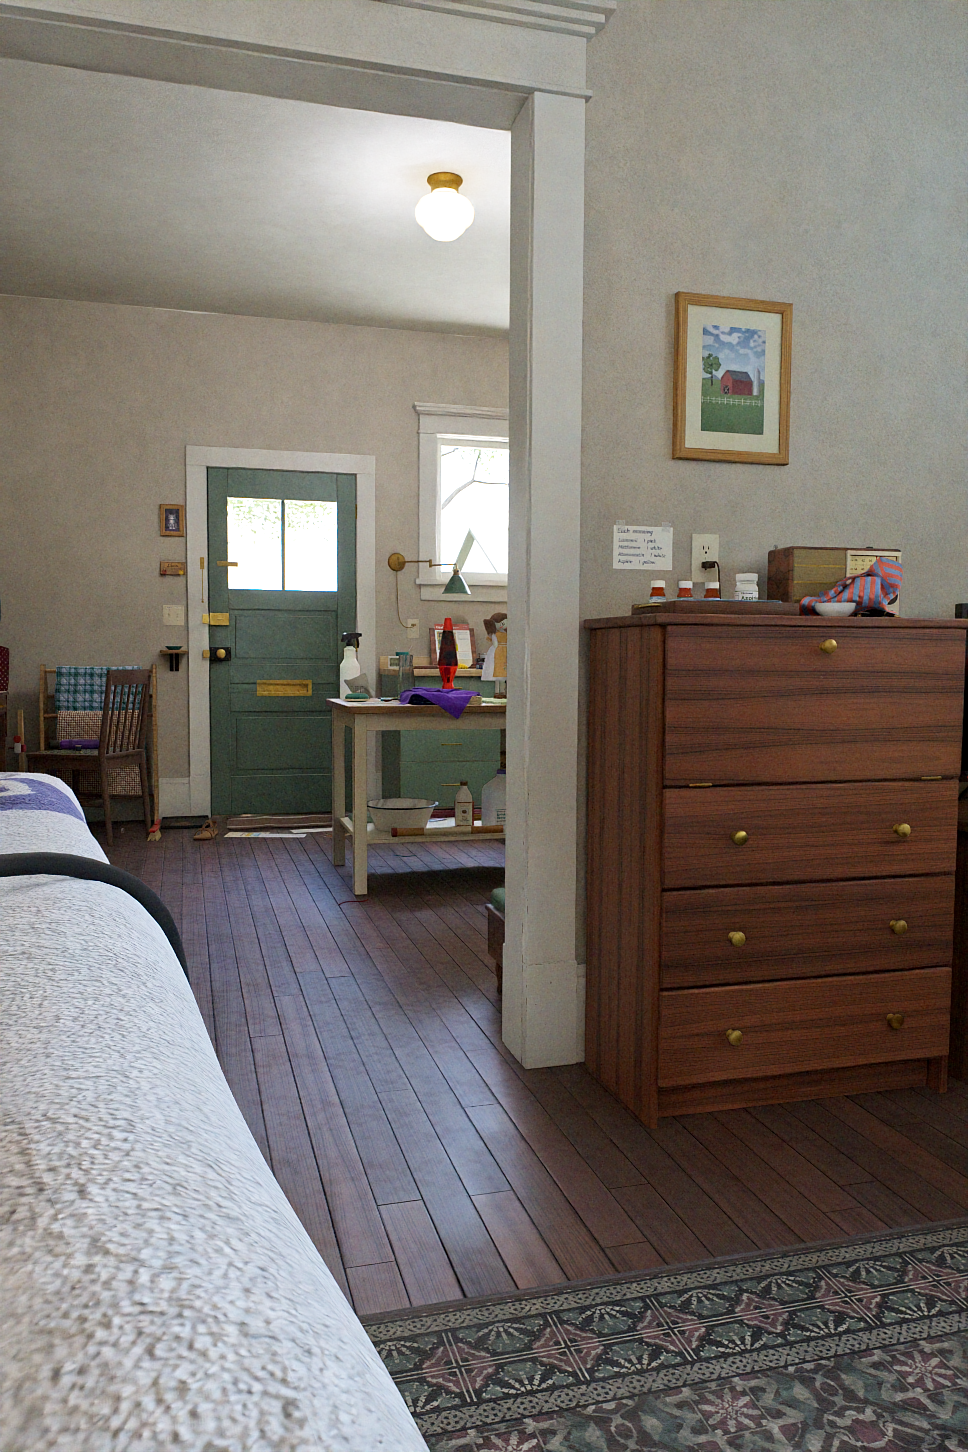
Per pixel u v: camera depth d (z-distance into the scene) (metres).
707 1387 1.410
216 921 3.861
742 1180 1.979
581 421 2.455
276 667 6.321
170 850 5.236
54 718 6.026
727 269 2.527
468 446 6.628
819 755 2.212
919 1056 2.333
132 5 2.120
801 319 2.588
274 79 2.304
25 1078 0.159
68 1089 0.152
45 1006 0.197
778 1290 1.627
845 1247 1.746
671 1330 1.529
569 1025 2.523
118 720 5.410
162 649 6.158
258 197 4.551
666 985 2.155
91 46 2.182
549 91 2.355
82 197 4.562
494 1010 2.915
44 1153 0.132
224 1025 2.785
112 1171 0.127
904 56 2.614
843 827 2.241
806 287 2.586
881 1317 1.562
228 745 6.277
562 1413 1.360
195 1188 0.128
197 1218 0.120
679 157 2.475
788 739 2.190
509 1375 1.431
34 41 2.165
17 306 5.829
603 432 2.472
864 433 2.657
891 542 2.700
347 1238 1.775
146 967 0.235
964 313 2.711
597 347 2.453
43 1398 0.091
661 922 2.152
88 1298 0.103
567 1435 1.322
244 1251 0.117
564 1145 2.116
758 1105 2.308
